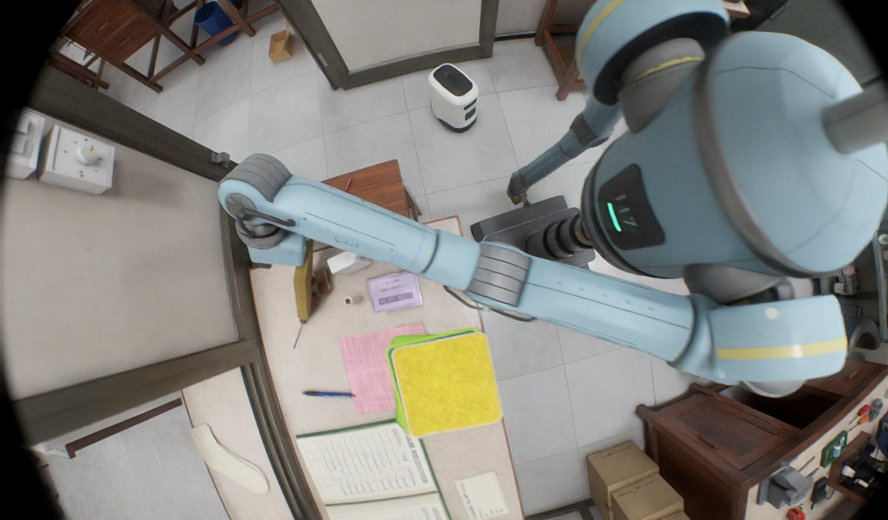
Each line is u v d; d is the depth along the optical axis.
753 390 0.215
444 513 0.494
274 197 0.259
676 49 0.222
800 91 0.132
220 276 0.473
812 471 0.581
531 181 0.908
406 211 0.833
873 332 0.541
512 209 1.432
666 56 0.231
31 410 0.114
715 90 0.177
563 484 1.381
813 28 0.808
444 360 0.513
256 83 1.482
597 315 0.304
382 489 0.501
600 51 0.262
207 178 0.463
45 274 0.162
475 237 1.336
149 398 0.258
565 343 1.407
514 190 0.984
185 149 0.387
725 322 0.226
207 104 1.486
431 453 0.515
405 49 1.280
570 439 1.390
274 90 1.477
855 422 0.584
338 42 1.112
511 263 0.352
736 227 0.195
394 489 0.500
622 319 0.293
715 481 0.802
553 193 1.432
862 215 0.125
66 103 0.167
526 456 1.390
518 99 1.451
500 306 0.359
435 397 0.508
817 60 0.127
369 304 0.526
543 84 1.453
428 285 0.525
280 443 0.507
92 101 0.203
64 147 0.167
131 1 0.794
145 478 1.408
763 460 0.678
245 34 1.502
